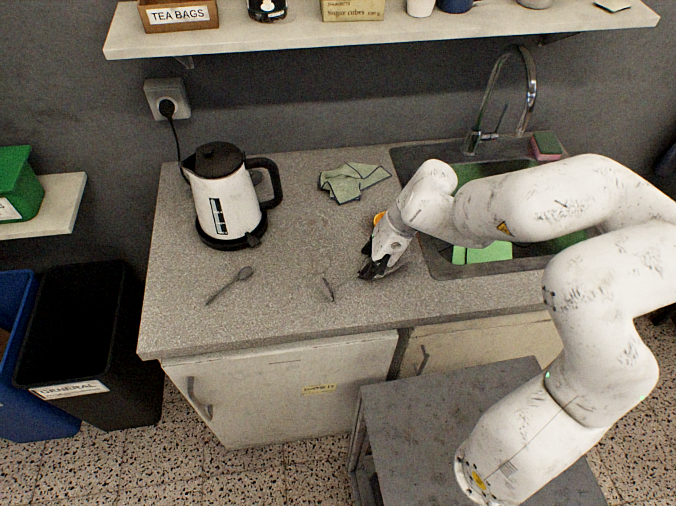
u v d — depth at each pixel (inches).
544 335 49.25
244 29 33.12
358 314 37.79
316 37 32.58
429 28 33.59
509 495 20.71
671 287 15.32
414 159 49.81
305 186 47.10
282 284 39.53
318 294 38.95
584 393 17.32
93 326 67.53
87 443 64.89
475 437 21.49
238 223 39.80
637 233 15.98
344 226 43.77
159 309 37.83
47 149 45.84
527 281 40.07
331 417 57.09
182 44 31.68
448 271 40.52
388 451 33.25
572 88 49.19
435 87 46.52
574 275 15.03
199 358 38.27
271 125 47.42
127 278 58.39
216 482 62.00
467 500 31.34
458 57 44.08
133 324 58.95
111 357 50.15
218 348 36.79
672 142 58.71
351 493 61.38
